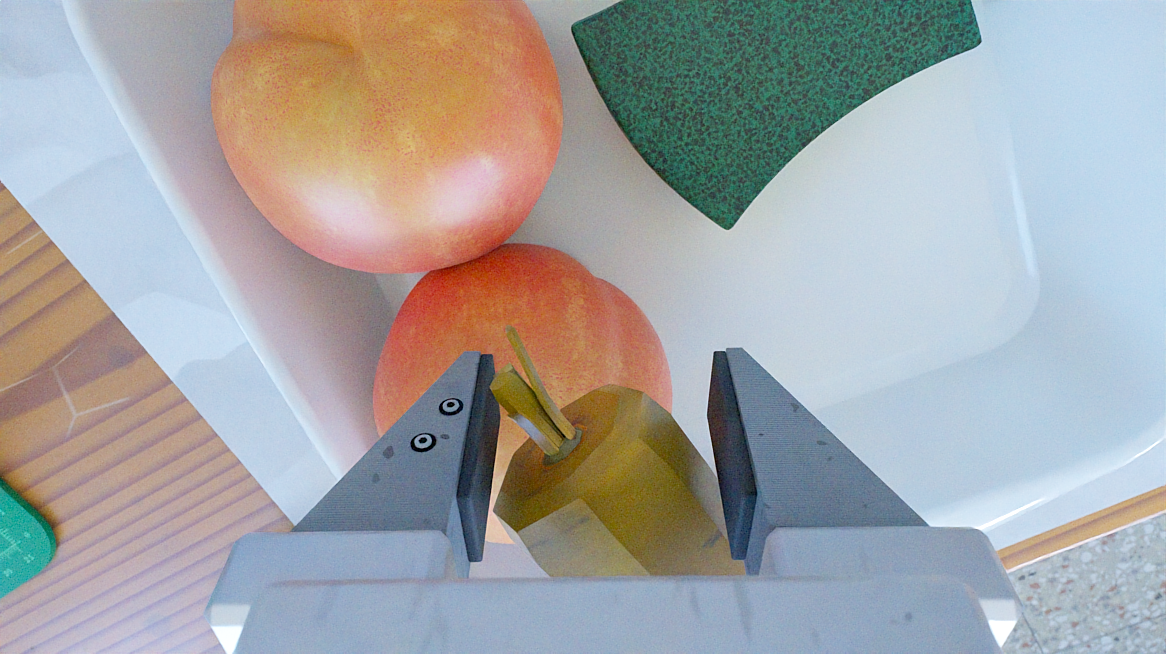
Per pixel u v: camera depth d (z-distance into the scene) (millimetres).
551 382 177
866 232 237
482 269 193
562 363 179
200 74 204
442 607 64
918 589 65
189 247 255
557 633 62
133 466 288
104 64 181
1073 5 185
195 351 268
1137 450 203
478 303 185
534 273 192
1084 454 207
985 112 221
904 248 238
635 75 198
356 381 229
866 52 193
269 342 206
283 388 210
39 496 295
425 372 184
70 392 278
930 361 248
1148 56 174
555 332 181
